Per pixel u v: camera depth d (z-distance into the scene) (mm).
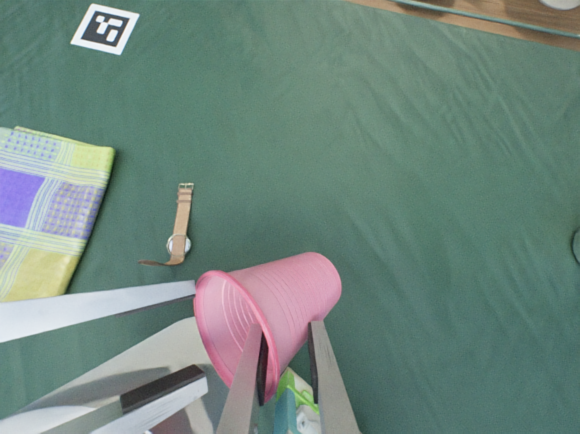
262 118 371
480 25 529
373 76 393
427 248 335
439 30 417
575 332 317
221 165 353
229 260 325
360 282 323
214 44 398
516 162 367
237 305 164
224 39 401
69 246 310
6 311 79
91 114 365
